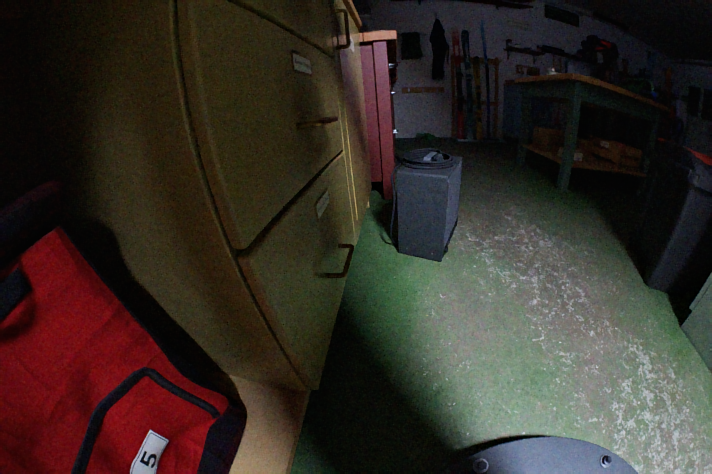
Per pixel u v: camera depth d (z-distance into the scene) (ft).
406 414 1.264
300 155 1.038
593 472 0.551
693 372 0.683
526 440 0.866
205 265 0.687
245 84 0.580
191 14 0.311
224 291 0.743
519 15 6.973
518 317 1.805
